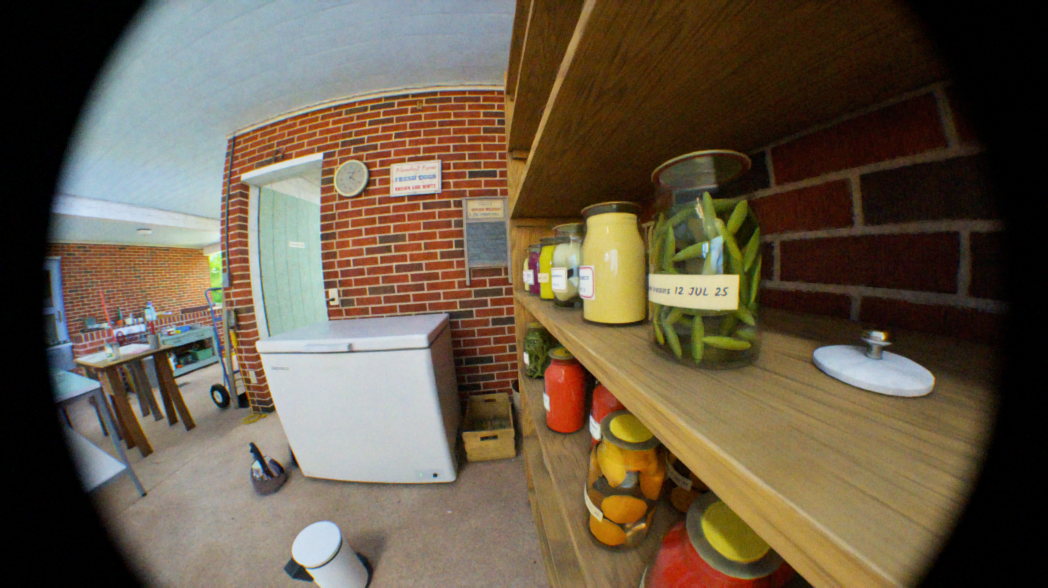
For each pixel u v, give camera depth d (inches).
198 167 44.35
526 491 37.57
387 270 56.23
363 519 27.99
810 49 2.79
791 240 8.61
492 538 27.83
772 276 9.98
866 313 5.19
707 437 2.57
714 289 4.20
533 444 30.46
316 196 85.37
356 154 51.08
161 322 54.55
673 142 10.28
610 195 20.24
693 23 3.59
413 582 19.35
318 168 53.47
